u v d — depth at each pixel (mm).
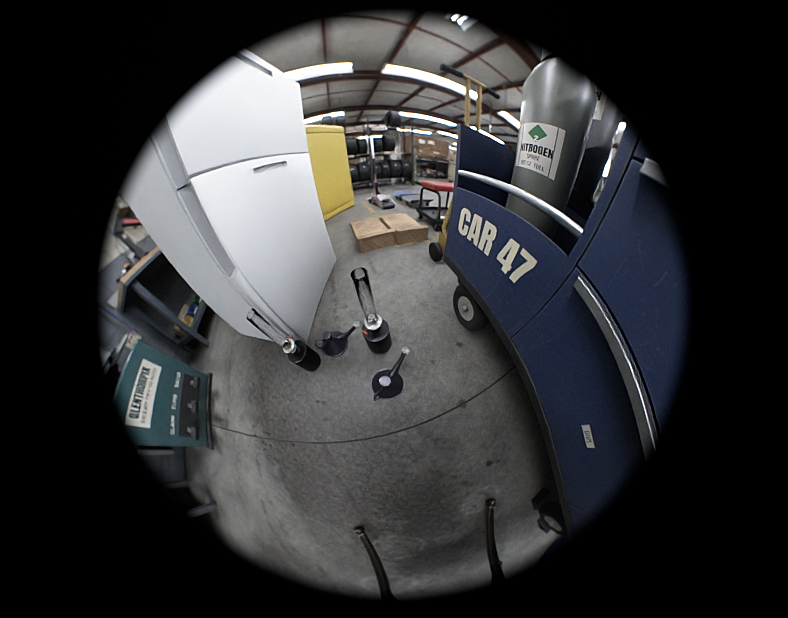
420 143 3579
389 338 514
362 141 1606
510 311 300
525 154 105
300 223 467
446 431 359
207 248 120
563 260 125
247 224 209
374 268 843
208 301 291
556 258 140
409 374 502
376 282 775
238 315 370
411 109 2127
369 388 473
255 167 141
